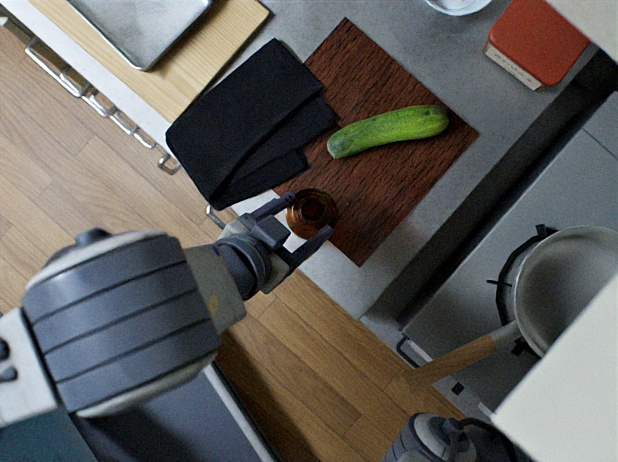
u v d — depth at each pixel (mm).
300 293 1854
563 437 261
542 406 296
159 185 1865
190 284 422
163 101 1051
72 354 390
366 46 1067
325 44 1067
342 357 1848
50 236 1860
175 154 1056
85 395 390
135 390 389
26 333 418
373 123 1024
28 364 423
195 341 406
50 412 726
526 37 993
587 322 323
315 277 1057
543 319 1013
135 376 386
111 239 406
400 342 1178
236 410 1625
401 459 575
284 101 1050
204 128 1037
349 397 1844
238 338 1850
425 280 1232
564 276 1015
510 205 1094
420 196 1058
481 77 1069
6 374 427
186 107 1051
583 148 1058
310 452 1838
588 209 1055
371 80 1065
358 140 1023
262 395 1844
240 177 1046
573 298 1014
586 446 242
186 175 1866
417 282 1231
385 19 1072
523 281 1010
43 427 717
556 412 281
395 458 614
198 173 1031
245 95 1043
